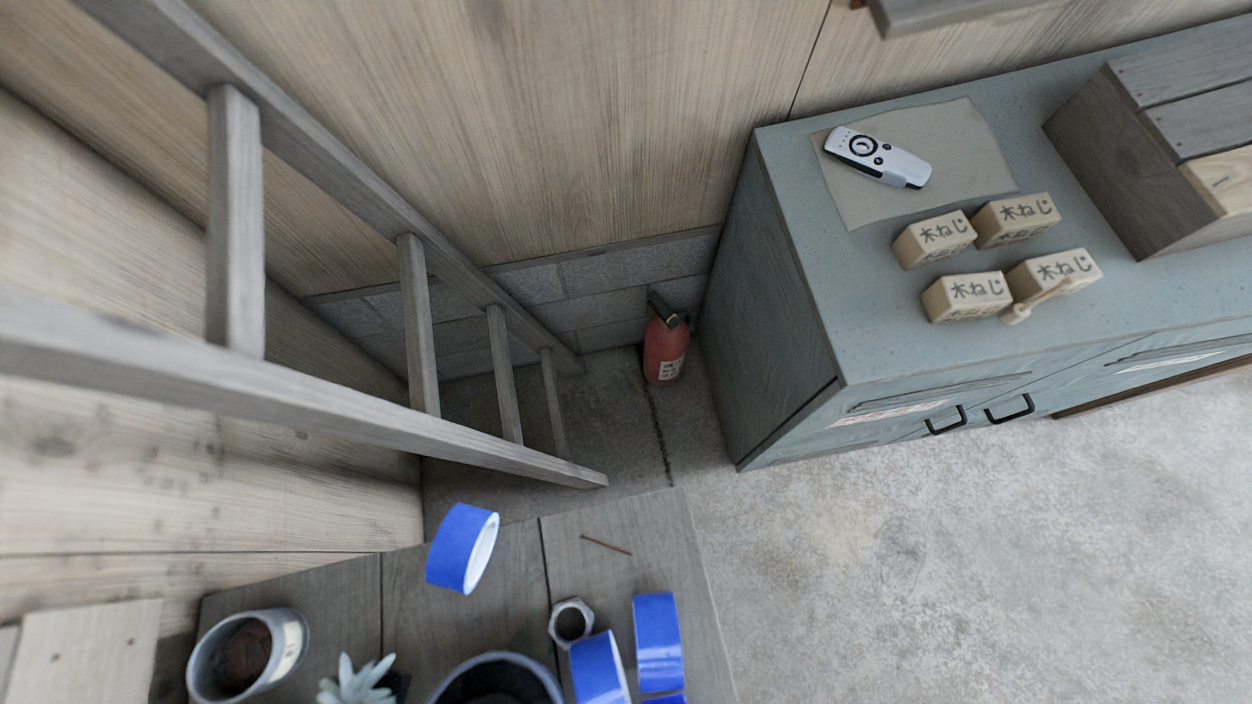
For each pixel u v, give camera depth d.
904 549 1.533
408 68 0.714
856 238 0.844
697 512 1.569
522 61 0.733
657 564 0.761
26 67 0.657
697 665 0.721
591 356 1.739
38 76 0.667
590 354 1.742
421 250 0.912
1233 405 1.663
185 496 0.770
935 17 0.591
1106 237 0.835
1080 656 1.453
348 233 0.982
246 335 0.533
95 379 0.429
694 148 0.951
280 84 0.707
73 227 0.702
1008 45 0.905
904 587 1.502
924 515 1.563
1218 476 1.598
